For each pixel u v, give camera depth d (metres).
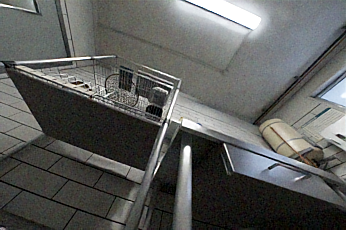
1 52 0.907
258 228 0.596
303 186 0.302
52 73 1.324
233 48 1.618
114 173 0.664
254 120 2.264
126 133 0.498
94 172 0.630
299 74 1.647
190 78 1.997
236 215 0.485
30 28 1.029
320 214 0.337
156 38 1.714
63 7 1.220
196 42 1.658
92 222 0.465
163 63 1.923
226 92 2.030
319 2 1.189
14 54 0.989
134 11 1.552
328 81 1.393
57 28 1.248
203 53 1.729
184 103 1.922
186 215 0.179
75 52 1.578
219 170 0.319
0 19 0.838
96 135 0.552
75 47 1.549
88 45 1.745
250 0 1.292
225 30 1.510
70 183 0.549
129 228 0.168
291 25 1.350
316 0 1.185
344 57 1.298
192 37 1.629
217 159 0.350
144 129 0.462
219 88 2.010
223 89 2.007
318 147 1.109
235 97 2.054
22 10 0.931
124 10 1.562
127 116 0.436
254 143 1.581
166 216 0.574
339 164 1.066
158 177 0.621
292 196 0.312
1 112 0.713
